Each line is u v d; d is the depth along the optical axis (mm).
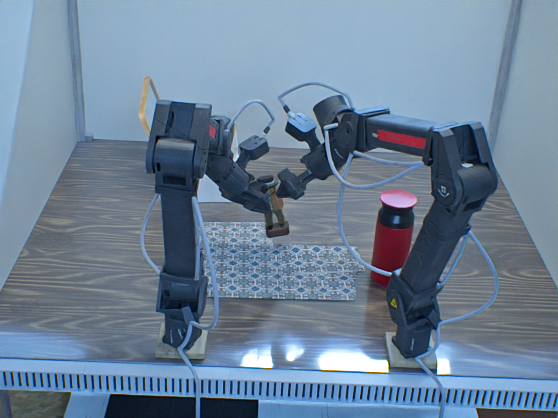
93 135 2211
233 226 1848
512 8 2027
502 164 2123
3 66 1553
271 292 1631
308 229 1857
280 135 2214
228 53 2105
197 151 1252
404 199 1600
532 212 1873
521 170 1966
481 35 2080
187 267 1385
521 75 1998
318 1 2040
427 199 2010
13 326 1502
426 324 1446
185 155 1250
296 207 1943
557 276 1701
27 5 1690
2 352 1437
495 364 1473
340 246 1780
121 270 1677
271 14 2056
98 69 2127
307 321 1557
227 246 1773
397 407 2225
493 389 1419
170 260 1380
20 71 1662
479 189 1247
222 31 2077
